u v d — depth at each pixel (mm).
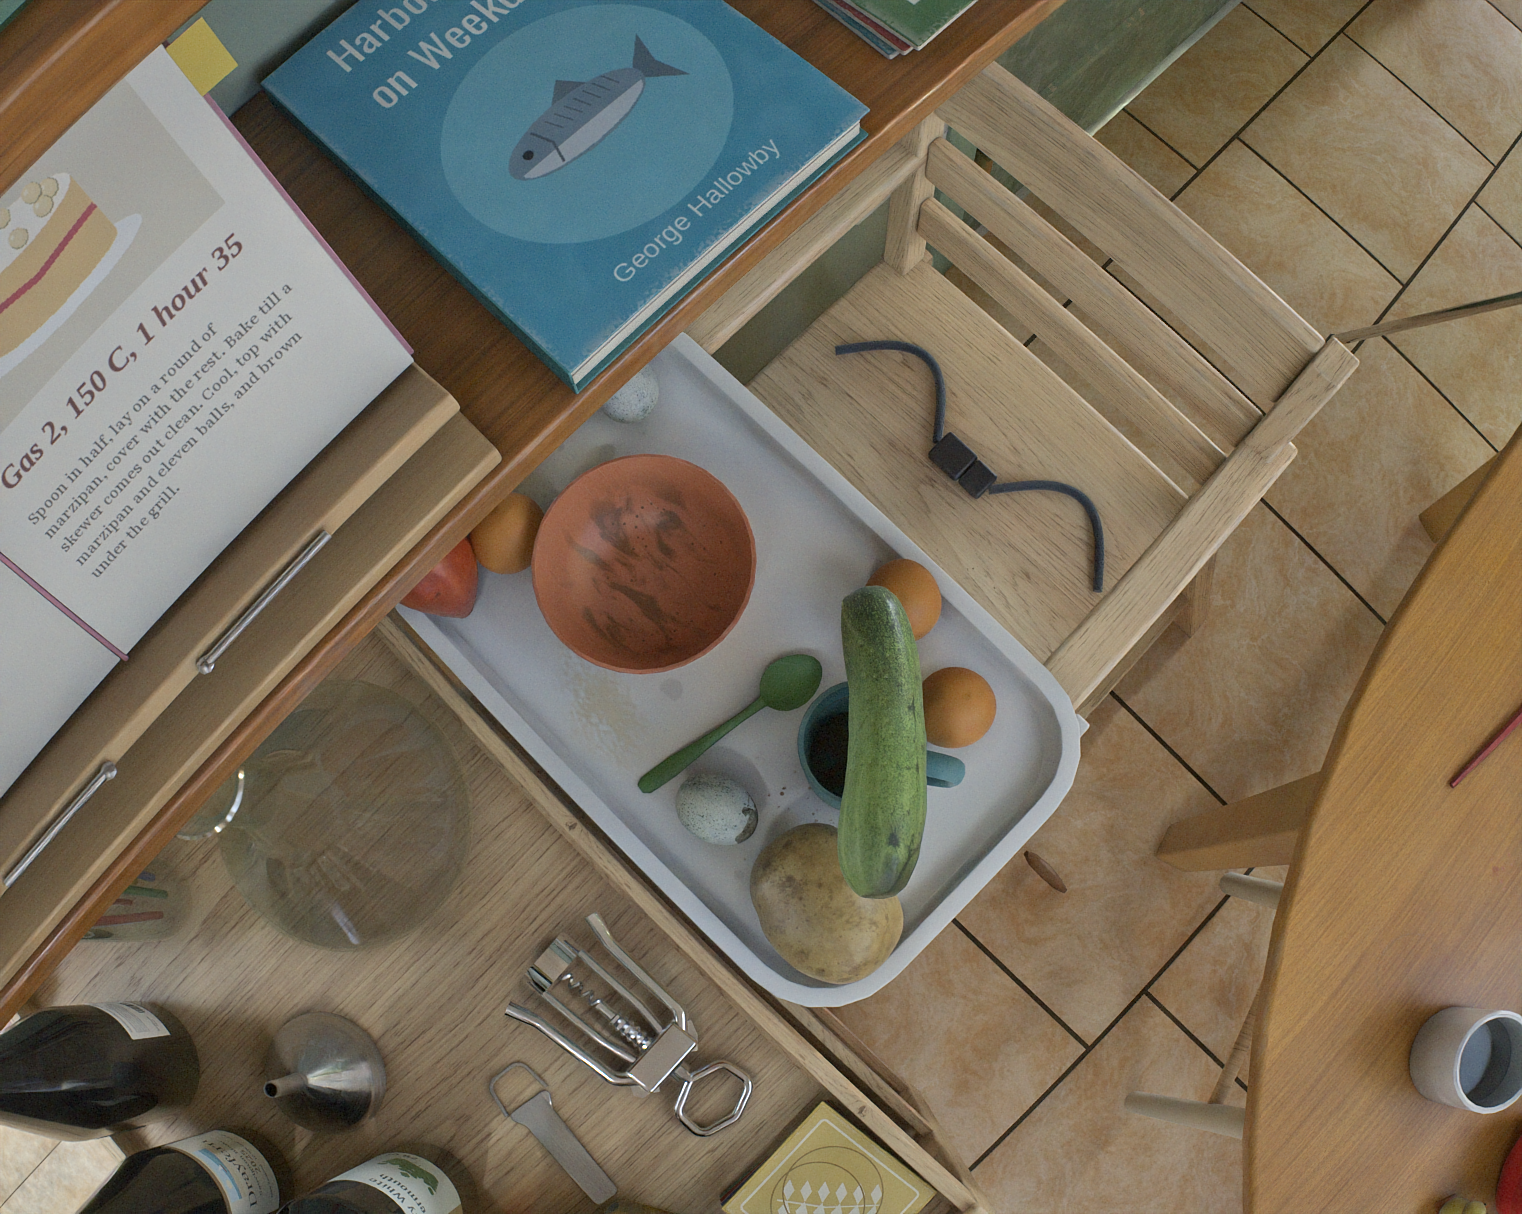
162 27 227
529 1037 818
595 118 545
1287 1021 810
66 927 497
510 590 867
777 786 833
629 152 541
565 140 543
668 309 546
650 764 838
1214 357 1701
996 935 1546
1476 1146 779
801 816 828
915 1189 767
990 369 1110
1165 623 1365
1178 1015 1513
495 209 537
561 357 520
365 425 510
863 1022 1529
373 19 565
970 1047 1517
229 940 837
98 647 483
